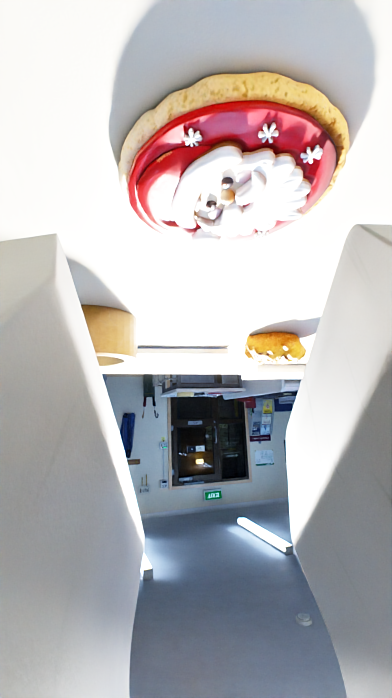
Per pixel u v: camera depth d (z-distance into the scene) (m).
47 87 0.112
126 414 6.265
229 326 0.422
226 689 2.166
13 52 0.100
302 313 0.377
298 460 0.076
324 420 0.059
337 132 0.124
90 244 0.213
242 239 0.191
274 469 6.928
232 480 6.631
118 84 0.112
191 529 5.320
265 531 4.822
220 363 0.727
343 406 0.050
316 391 0.065
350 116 0.126
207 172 0.130
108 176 0.154
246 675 2.286
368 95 0.118
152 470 6.230
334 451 0.053
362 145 0.141
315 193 0.153
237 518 5.799
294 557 4.176
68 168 0.149
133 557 0.067
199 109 0.112
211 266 0.250
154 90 0.114
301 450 0.074
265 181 0.136
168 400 6.558
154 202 0.150
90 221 0.189
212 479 6.557
